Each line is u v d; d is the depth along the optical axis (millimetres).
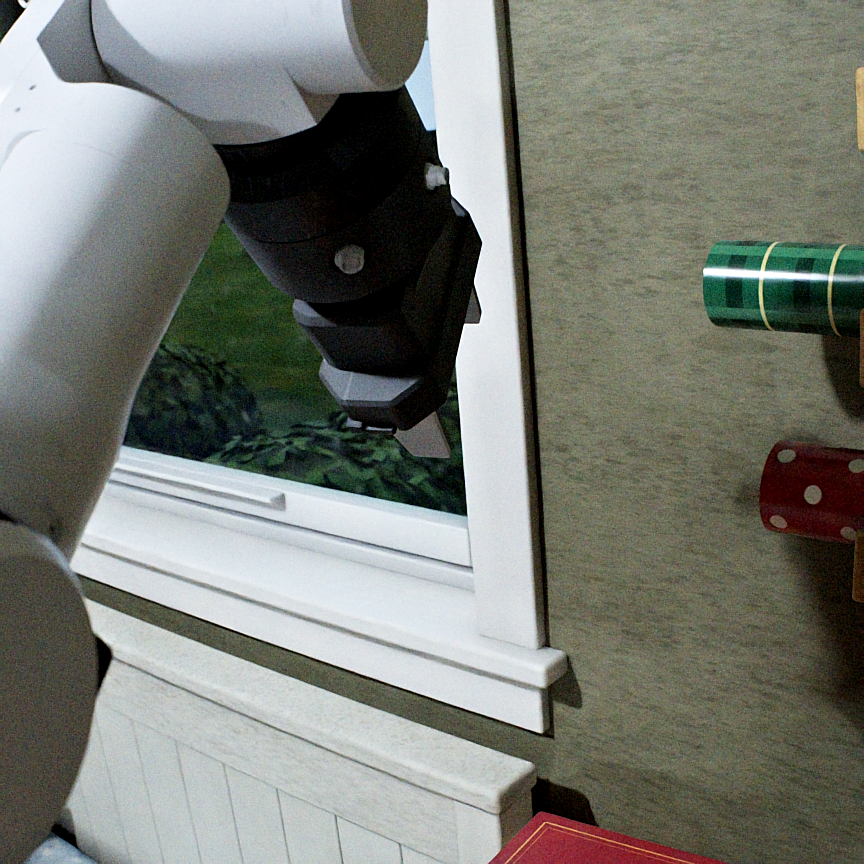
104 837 1319
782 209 653
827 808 744
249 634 1100
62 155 294
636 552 792
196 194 315
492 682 903
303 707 965
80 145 296
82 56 359
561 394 796
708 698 785
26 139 306
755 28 630
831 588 700
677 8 657
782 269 565
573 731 877
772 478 601
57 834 1415
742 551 736
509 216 768
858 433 661
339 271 437
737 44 640
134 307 294
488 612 882
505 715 904
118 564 1227
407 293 471
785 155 642
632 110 698
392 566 1040
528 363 805
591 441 791
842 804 735
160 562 1132
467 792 833
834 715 722
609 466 787
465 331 819
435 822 888
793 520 598
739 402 708
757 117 646
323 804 981
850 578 690
